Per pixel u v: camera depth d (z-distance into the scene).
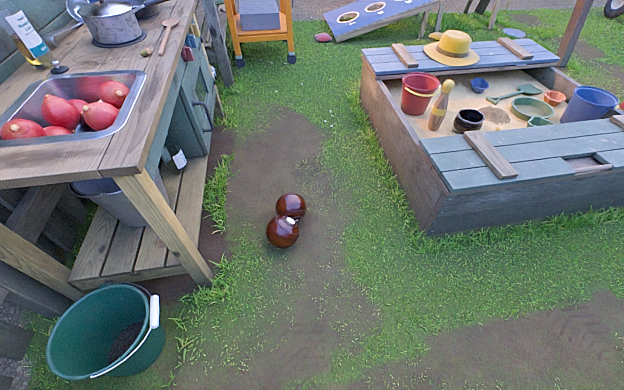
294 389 0.801
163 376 0.815
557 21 2.840
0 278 0.725
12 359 0.776
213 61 1.725
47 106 0.672
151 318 0.728
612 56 2.316
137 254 0.893
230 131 1.570
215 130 1.574
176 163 1.066
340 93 1.857
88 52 0.863
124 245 0.900
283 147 1.489
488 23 2.716
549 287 1.012
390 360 0.853
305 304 0.957
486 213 1.096
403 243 1.120
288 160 1.424
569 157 1.025
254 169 1.377
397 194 1.273
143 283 0.994
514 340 0.895
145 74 0.776
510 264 1.069
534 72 1.674
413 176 1.178
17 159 0.550
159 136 0.717
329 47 2.318
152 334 0.774
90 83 0.777
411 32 2.573
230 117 1.657
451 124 1.355
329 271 1.037
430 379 0.823
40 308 0.844
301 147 1.492
